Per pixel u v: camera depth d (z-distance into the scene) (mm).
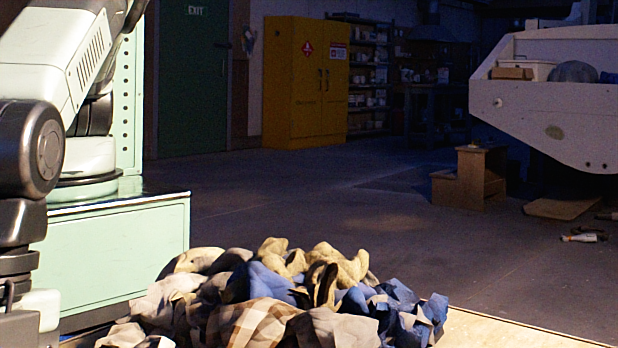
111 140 966
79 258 887
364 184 5726
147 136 6714
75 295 885
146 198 961
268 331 588
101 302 917
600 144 3874
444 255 3580
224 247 3610
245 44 7829
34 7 525
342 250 3619
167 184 1050
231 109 7679
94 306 909
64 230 870
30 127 413
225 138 7620
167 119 6919
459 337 746
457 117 11724
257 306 587
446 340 736
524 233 4130
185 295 695
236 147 7769
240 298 632
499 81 4220
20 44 482
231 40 7635
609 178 6475
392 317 650
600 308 2834
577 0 11868
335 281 648
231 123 7687
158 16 6769
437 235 4014
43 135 426
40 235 440
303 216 4421
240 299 643
